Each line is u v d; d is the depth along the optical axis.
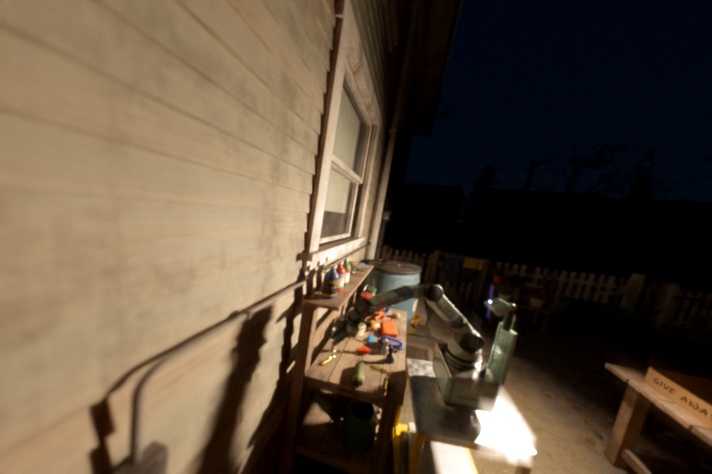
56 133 0.277
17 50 0.240
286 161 0.745
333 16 0.863
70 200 0.299
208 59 0.434
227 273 0.595
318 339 1.255
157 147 0.376
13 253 0.258
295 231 0.894
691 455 1.466
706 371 2.482
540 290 3.279
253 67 0.539
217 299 0.569
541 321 3.467
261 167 0.638
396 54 2.189
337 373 1.058
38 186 0.266
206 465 0.659
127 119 0.335
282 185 0.746
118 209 0.348
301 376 1.035
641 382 1.250
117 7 0.301
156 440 0.486
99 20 0.292
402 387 1.007
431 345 2.497
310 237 1.001
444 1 2.807
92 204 0.320
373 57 1.492
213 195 0.501
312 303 0.991
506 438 0.847
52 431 0.324
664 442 1.543
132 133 0.342
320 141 0.954
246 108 0.554
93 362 0.355
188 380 0.540
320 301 1.016
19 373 0.280
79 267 0.318
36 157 0.263
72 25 0.270
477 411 0.960
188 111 0.413
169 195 0.410
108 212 0.337
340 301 1.037
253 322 0.744
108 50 0.302
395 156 3.763
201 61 0.421
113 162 0.331
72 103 0.281
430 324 3.009
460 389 0.907
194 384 0.556
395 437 1.247
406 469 0.628
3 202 0.250
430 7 2.902
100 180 0.318
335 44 0.907
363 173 1.893
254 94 0.562
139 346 0.416
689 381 1.208
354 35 1.017
